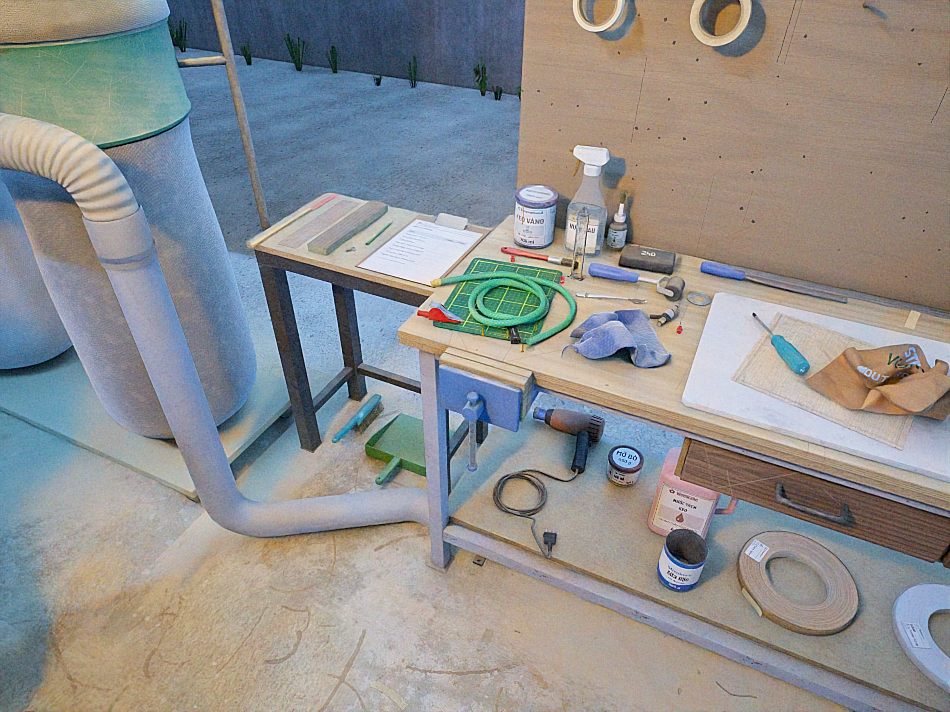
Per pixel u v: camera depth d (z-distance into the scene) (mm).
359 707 1505
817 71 1218
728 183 1405
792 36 1204
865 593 1541
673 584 1528
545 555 1605
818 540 1661
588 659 1602
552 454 1893
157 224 1550
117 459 1966
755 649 1445
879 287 1391
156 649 1610
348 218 1745
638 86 1372
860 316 1338
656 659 1604
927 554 1101
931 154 1214
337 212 1820
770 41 1223
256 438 2076
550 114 1490
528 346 1240
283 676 1560
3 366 2194
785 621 1455
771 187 1371
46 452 2140
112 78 1336
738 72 1276
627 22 1311
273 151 4399
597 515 1717
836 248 1384
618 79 1381
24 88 1270
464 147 4505
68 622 1665
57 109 1307
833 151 1282
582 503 1749
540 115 1502
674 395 1131
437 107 5241
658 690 1544
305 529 1835
